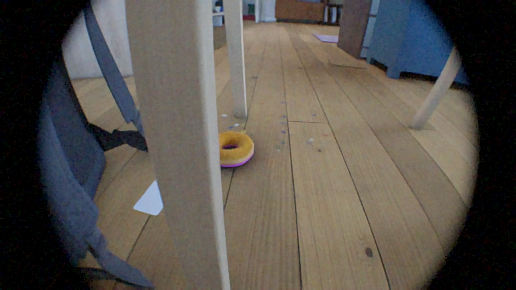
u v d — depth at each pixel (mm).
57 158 137
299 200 337
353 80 889
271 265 249
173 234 127
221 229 134
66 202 138
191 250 134
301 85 807
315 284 229
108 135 376
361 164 414
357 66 1100
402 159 429
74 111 290
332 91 760
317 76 915
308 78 886
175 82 82
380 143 479
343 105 656
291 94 725
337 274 238
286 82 834
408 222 296
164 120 91
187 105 87
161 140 96
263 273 241
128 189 346
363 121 569
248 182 368
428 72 900
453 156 438
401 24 824
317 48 1552
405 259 247
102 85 819
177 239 129
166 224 293
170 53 77
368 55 1192
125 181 362
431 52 838
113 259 184
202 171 102
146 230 283
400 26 834
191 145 96
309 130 522
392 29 905
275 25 3444
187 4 69
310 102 669
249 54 1283
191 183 106
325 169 401
